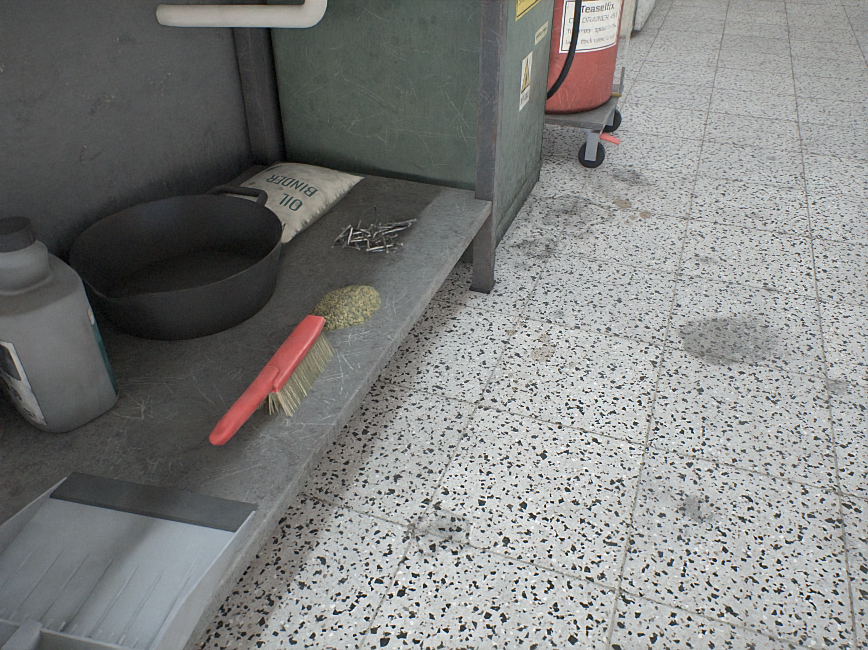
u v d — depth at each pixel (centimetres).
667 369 139.3
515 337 147.9
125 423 94.5
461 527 108.5
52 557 77.0
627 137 239.3
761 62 311.0
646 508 111.4
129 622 70.7
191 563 76.3
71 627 70.4
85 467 88.2
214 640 93.8
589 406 130.6
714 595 99.0
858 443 122.8
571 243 180.3
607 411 129.5
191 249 130.2
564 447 122.2
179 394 99.2
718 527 108.4
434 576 101.5
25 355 84.9
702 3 408.2
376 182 156.3
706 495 113.5
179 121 141.2
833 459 119.7
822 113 257.9
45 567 76.0
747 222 189.3
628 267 170.6
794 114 257.1
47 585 74.3
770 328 150.3
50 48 110.4
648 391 134.0
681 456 120.4
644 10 340.7
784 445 122.4
